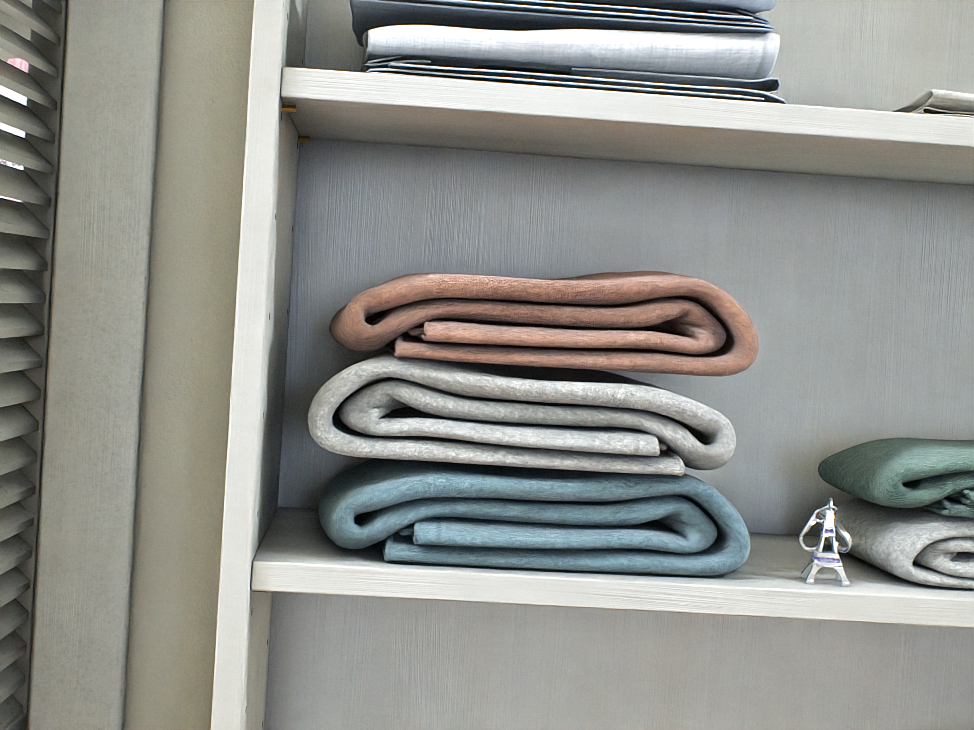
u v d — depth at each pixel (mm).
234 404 1018
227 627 1022
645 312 1074
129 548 1297
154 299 1310
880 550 1121
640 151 1215
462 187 1293
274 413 1172
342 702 1302
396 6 1052
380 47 1034
